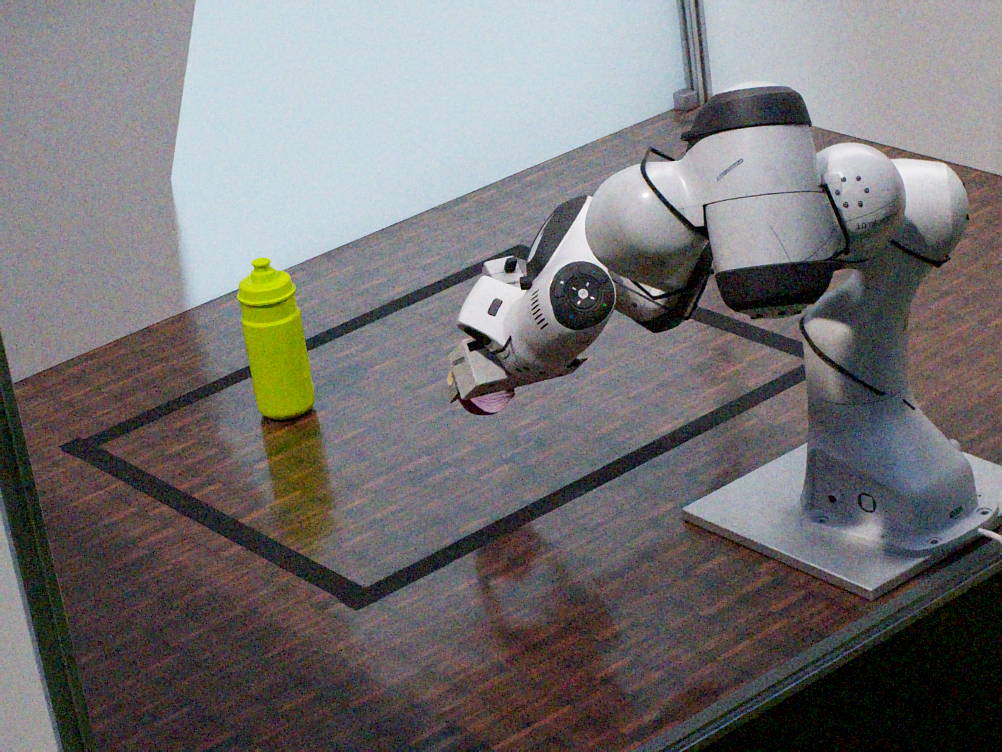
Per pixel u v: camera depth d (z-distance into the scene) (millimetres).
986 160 3666
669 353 3285
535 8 3871
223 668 2750
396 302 3560
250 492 3110
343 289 3630
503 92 3879
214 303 3654
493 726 2571
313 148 3698
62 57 3412
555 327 2680
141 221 3558
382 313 3533
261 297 3195
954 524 2737
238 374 3423
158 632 2839
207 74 3556
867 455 2739
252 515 3056
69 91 3433
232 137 3610
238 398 3356
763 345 3266
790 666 2603
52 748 2090
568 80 3949
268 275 3204
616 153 3953
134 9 3457
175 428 3303
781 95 2362
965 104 3657
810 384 2769
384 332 3476
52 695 2066
